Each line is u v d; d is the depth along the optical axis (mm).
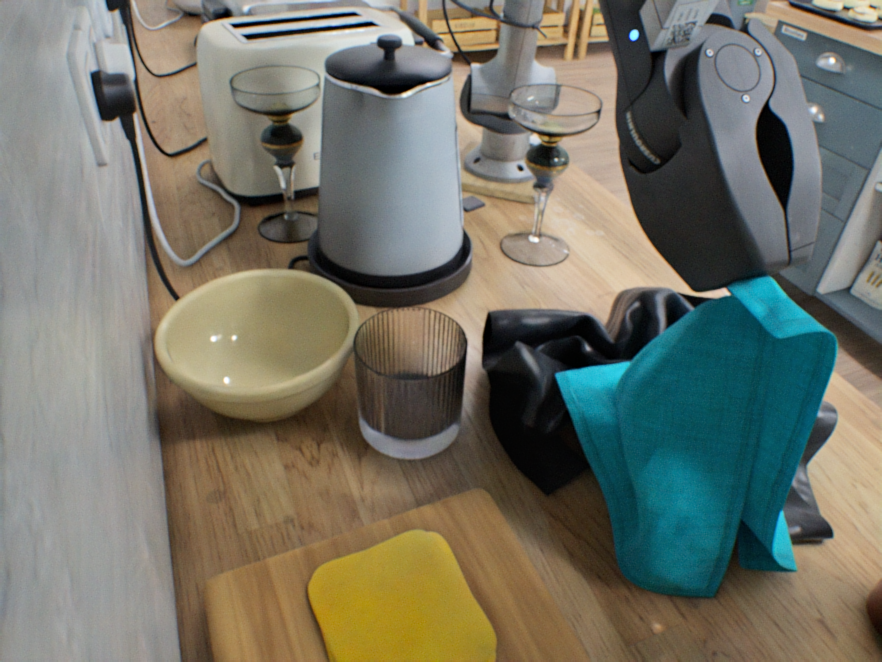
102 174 508
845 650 396
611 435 439
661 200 354
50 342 253
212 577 406
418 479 493
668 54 325
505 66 785
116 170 612
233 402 462
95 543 252
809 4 1923
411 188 602
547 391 480
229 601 393
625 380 427
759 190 311
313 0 1265
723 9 335
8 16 291
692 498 389
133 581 303
